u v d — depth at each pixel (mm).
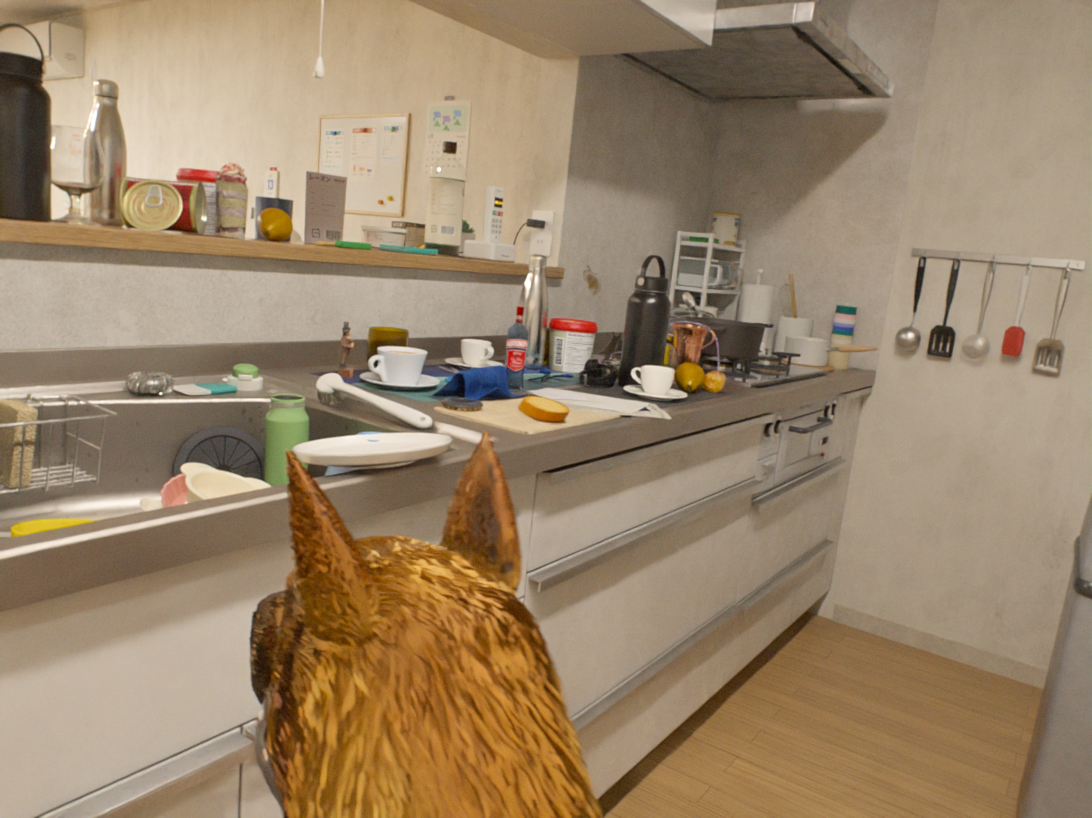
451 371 1647
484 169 3445
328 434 1289
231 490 960
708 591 1814
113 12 5036
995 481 2428
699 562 1738
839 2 2558
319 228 1868
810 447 2253
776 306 2767
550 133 2170
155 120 4862
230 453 1282
